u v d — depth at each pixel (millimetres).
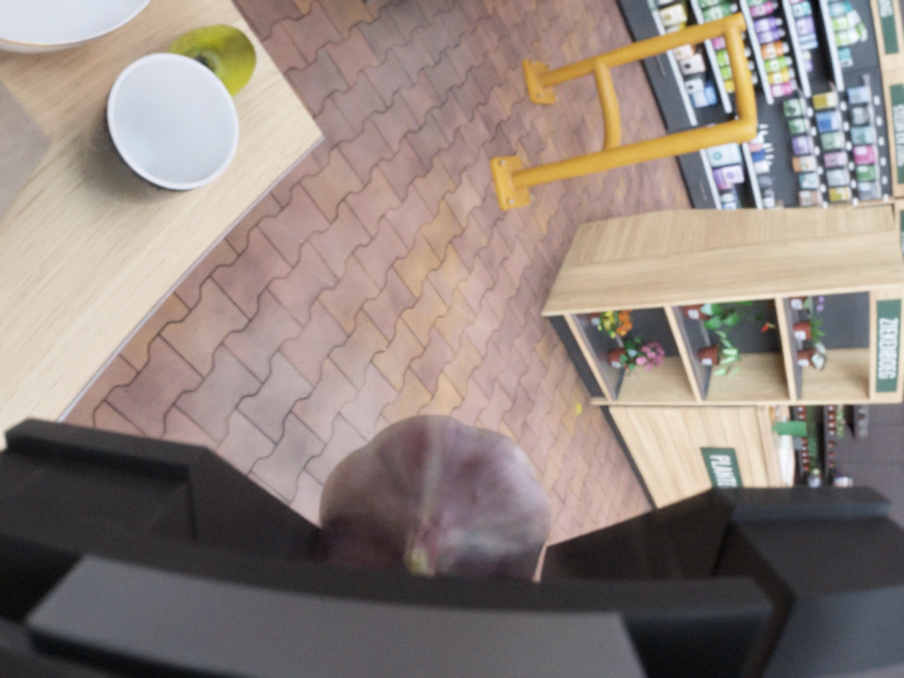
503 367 2319
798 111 4067
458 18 2221
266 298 1450
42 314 306
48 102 307
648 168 4058
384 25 1857
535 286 2565
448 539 108
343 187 1685
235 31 352
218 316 1333
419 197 1964
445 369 2023
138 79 294
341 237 1671
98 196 337
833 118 3958
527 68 2608
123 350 1133
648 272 2410
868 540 53
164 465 54
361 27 1766
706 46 4168
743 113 2065
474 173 2239
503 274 2360
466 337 2132
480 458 124
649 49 2305
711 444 2816
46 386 305
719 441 2769
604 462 3082
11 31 271
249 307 1407
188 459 55
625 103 3789
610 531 95
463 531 113
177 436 1223
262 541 83
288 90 470
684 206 4821
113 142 261
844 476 7199
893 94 3655
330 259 1633
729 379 2586
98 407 1078
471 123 2245
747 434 2631
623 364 2704
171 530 50
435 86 2070
